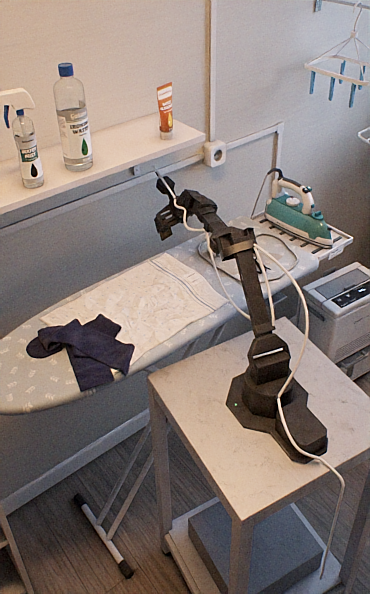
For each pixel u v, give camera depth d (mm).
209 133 1920
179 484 2227
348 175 2607
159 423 1584
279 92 2059
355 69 2282
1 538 1667
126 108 1671
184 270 1766
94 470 2288
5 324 1748
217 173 2045
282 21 1910
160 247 2031
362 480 2218
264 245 1870
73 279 1840
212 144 1926
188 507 2147
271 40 1917
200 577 1789
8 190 1358
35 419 2023
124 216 1856
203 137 1598
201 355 1557
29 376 1427
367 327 2416
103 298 1665
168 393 1451
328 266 2874
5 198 1327
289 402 1362
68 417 2131
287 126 2174
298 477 1247
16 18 1357
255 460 1284
